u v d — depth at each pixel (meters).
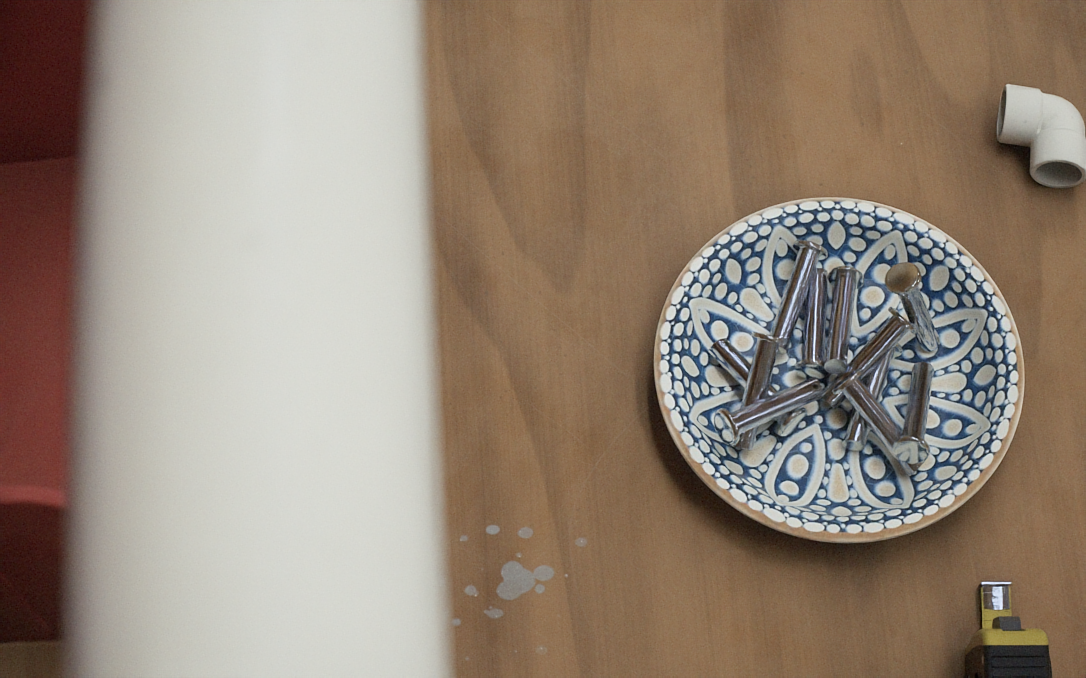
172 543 0.123
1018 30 1.163
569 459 1.050
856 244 1.084
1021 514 1.034
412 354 0.137
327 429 0.128
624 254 1.101
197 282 0.130
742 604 1.015
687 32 1.163
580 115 1.139
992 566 1.022
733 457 1.037
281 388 0.128
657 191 1.117
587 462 1.049
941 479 1.022
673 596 1.017
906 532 1.000
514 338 1.080
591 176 1.122
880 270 1.086
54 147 0.522
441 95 1.145
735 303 1.078
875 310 1.079
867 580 1.020
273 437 0.126
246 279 0.130
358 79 0.141
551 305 1.088
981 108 1.140
